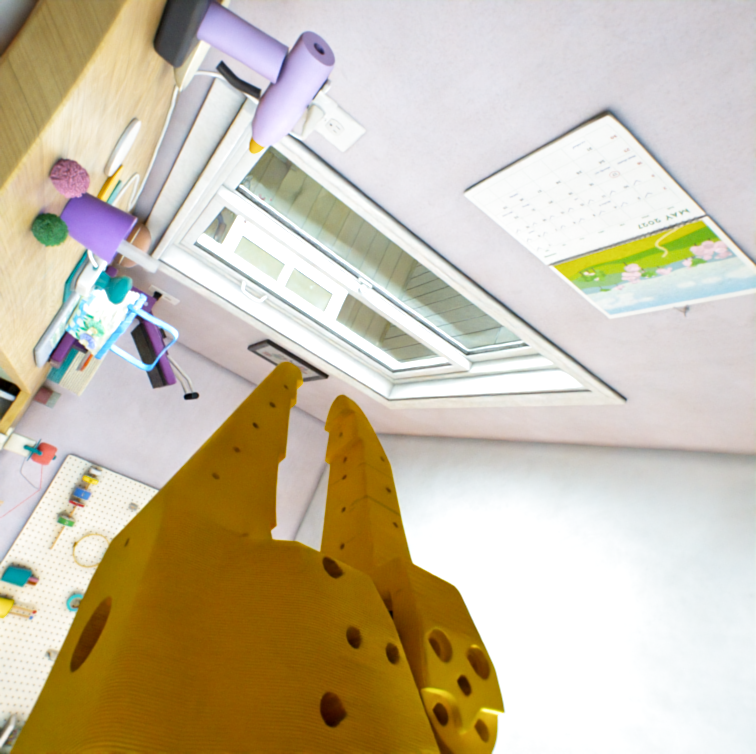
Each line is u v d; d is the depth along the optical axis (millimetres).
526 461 2063
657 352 1193
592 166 809
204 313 2299
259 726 69
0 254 447
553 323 1250
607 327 1180
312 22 789
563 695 1550
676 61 652
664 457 1641
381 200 1089
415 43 751
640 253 933
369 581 94
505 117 798
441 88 797
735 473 1472
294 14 790
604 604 1574
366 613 87
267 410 124
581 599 1634
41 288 761
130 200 1256
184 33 532
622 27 640
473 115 817
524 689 1647
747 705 1263
